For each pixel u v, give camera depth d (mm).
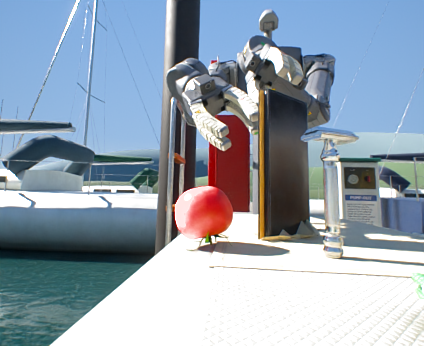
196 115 453
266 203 309
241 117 478
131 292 160
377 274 182
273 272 183
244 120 468
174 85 589
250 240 303
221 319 113
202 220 243
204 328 105
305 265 201
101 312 135
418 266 207
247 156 1790
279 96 336
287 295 142
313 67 1111
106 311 136
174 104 1197
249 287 153
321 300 136
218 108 509
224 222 250
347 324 112
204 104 497
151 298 146
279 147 327
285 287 154
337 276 178
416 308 130
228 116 1841
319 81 985
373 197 2118
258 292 145
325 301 135
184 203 254
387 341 99
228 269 188
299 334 103
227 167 1796
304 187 351
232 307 125
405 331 107
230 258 216
